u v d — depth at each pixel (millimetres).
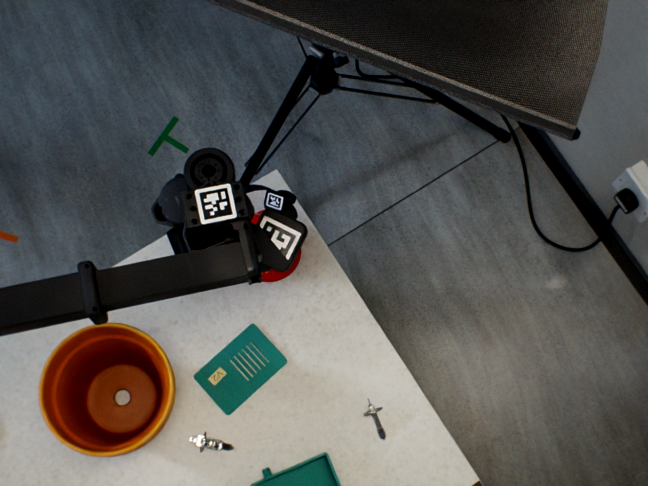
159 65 2254
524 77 605
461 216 2213
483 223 2212
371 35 610
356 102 2256
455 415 2126
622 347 2169
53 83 2235
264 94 2251
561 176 2209
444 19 607
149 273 961
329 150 2231
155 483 1343
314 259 1412
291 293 1401
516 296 2182
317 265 1411
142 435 1261
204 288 978
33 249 2160
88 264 954
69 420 1279
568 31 603
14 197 2181
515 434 2123
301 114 2245
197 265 965
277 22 610
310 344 1388
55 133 2213
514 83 606
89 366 1330
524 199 2227
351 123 2246
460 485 1359
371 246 2191
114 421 1346
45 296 951
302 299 1400
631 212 2048
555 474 2110
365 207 2208
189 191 964
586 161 2099
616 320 2181
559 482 2107
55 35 2258
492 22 605
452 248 2198
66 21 2265
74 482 1340
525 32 604
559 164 2185
